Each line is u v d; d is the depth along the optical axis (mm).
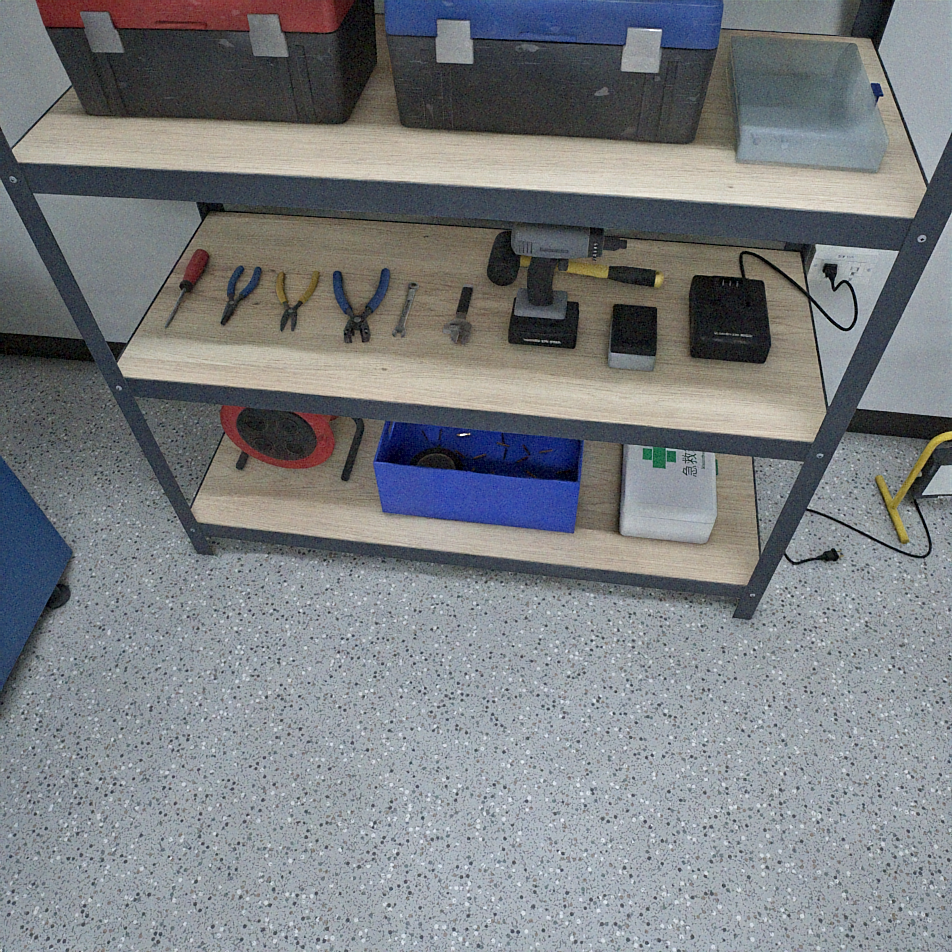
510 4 923
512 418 1293
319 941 1313
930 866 1356
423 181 989
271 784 1476
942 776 1450
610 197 961
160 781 1482
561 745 1509
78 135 1087
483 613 1685
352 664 1621
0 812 1450
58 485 1925
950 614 1653
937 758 1471
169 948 1309
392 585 1732
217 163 1029
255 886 1367
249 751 1515
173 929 1327
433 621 1677
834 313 1708
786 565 1738
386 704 1567
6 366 2190
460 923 1326
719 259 1520
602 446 1802
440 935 1315
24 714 1568
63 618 1700
